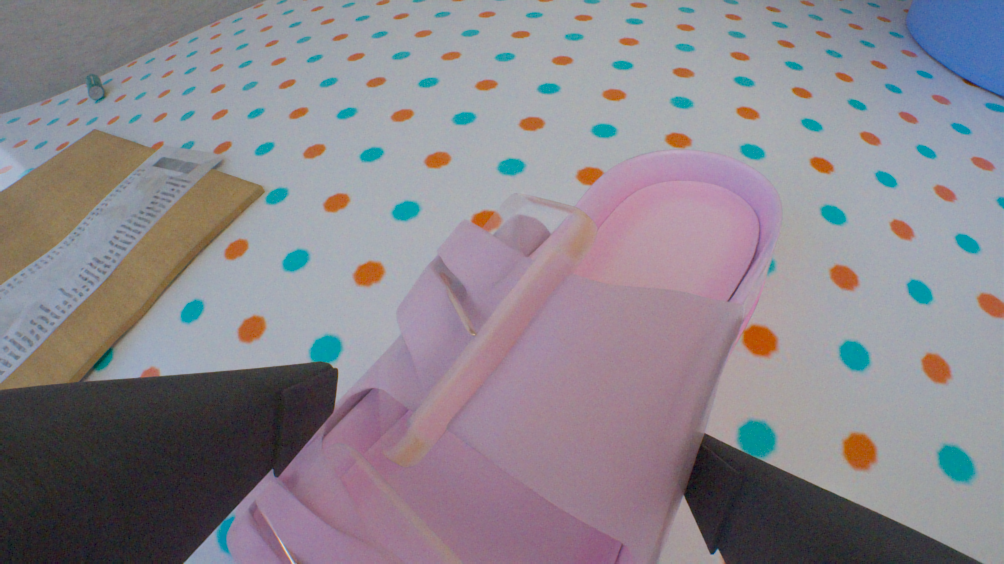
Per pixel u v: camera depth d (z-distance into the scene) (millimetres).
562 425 70
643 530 73
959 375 140
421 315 104
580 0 360
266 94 310
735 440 140
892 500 119
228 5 562
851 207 197
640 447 71
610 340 72
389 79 298
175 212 229
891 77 272
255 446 65
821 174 212
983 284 163
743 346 160
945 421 131
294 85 312
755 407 146
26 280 206
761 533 61
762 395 148
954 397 135
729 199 186
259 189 234
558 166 227
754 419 143
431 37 334
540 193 216
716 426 144
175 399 53
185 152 270
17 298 197
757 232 173
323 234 213
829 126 236
